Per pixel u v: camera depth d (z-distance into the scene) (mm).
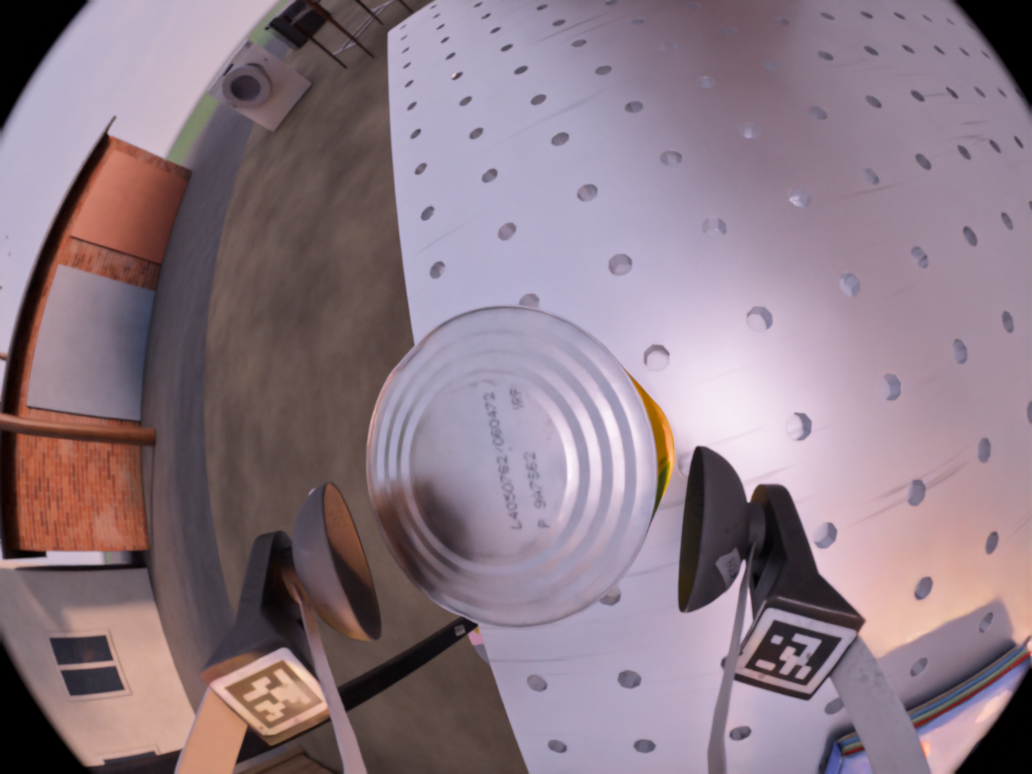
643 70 185
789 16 136
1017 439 68
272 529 1444
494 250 212
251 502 1561
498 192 218
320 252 1515
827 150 132
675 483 154
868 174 124
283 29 2692
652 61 182
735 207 155
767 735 106
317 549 61
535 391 79
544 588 72
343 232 1452
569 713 154
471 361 87
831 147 130
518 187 212
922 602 86
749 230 151
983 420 83
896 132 108
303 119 2079
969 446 87
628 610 153
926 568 90
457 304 218
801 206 149
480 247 217
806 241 138
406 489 91
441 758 917
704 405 153
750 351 147
